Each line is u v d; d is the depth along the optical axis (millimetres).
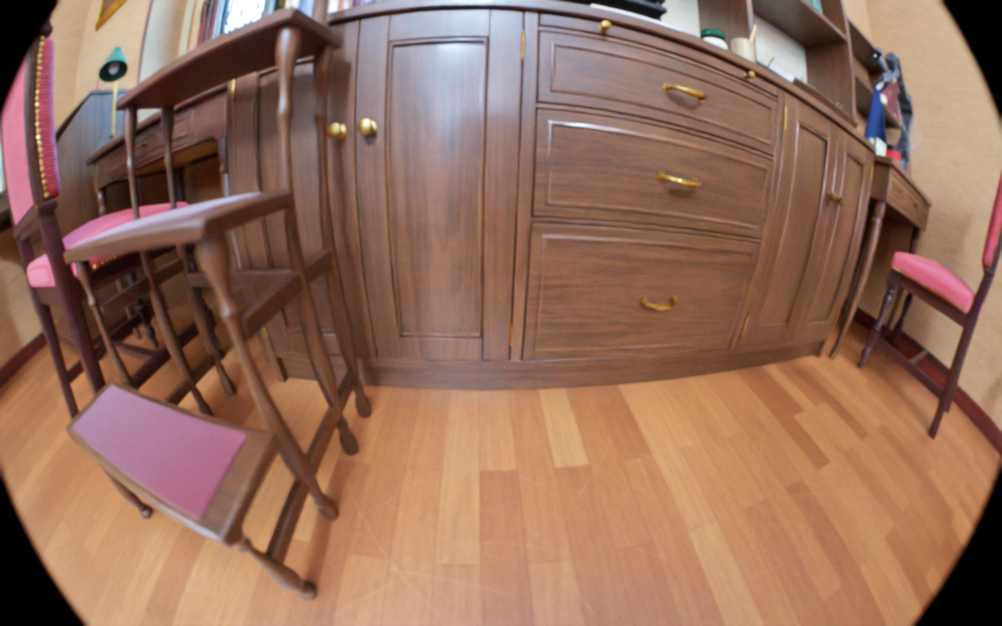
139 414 223
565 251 578
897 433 359
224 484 199
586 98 466
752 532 331
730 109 463
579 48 425
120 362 270
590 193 536
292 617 215
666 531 381
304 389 672
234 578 230
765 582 235
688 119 477
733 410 625
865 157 473
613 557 354
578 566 347
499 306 617
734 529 349
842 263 624
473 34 413
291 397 639
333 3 405
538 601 298
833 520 271
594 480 498
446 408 668
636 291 619
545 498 468
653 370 737
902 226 671
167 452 198
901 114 429
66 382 258
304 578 280
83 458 217
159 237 176
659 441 570
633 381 747
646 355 692
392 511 426
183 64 212
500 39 419
